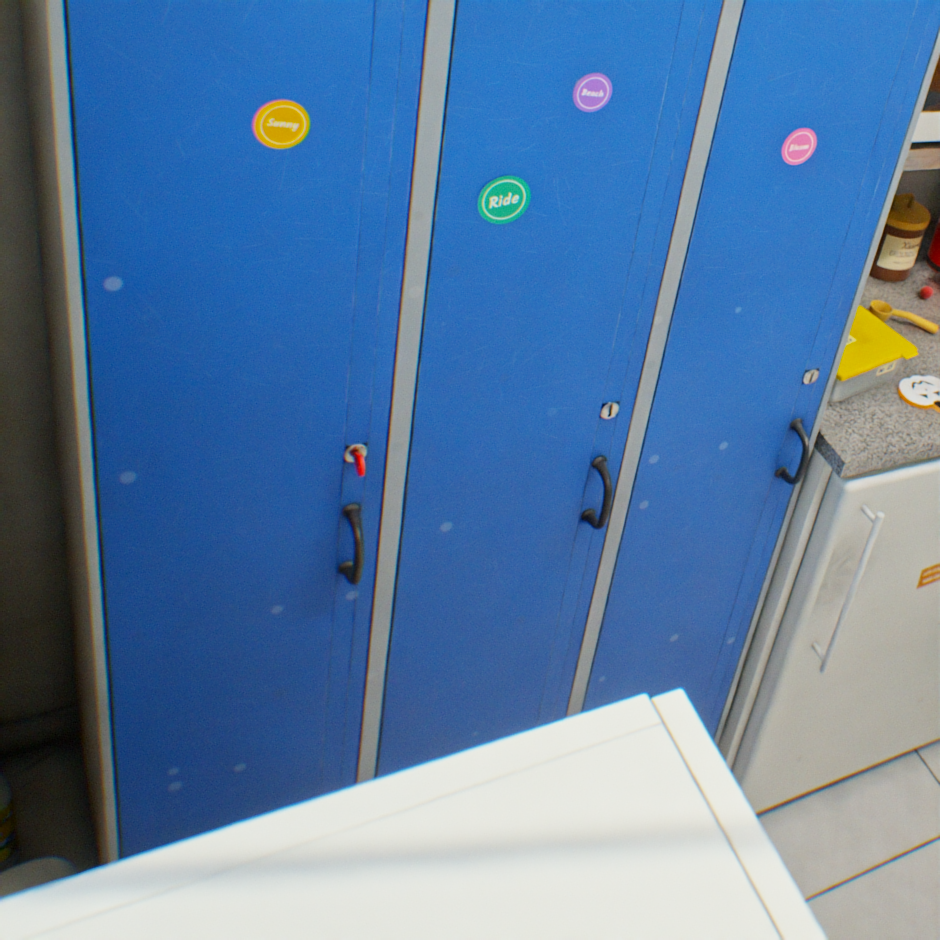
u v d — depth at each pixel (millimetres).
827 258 1535
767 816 2217
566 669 1724
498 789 511
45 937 420
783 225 1460
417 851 479
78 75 950
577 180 1261
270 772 1514
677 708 573
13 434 1674
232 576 1309
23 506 1742
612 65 1206
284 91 1044
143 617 1276
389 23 1060
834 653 1990
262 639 1383
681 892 492
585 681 1765
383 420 1300
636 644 1782
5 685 1897
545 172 1234
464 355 1310
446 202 1192
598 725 550
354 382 1253
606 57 1197
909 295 2166
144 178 1022
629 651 1782
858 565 1803
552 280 1317
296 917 446
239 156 1055
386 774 1639
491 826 496
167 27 965
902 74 1425
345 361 1232
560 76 1181
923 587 2027
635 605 1727
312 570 1365
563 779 522
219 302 1122
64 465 1489
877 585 1941
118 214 1027
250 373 1181
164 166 1025
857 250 1557
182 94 1000
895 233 2136
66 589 1859
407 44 1080
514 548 1524
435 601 1501
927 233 2404
